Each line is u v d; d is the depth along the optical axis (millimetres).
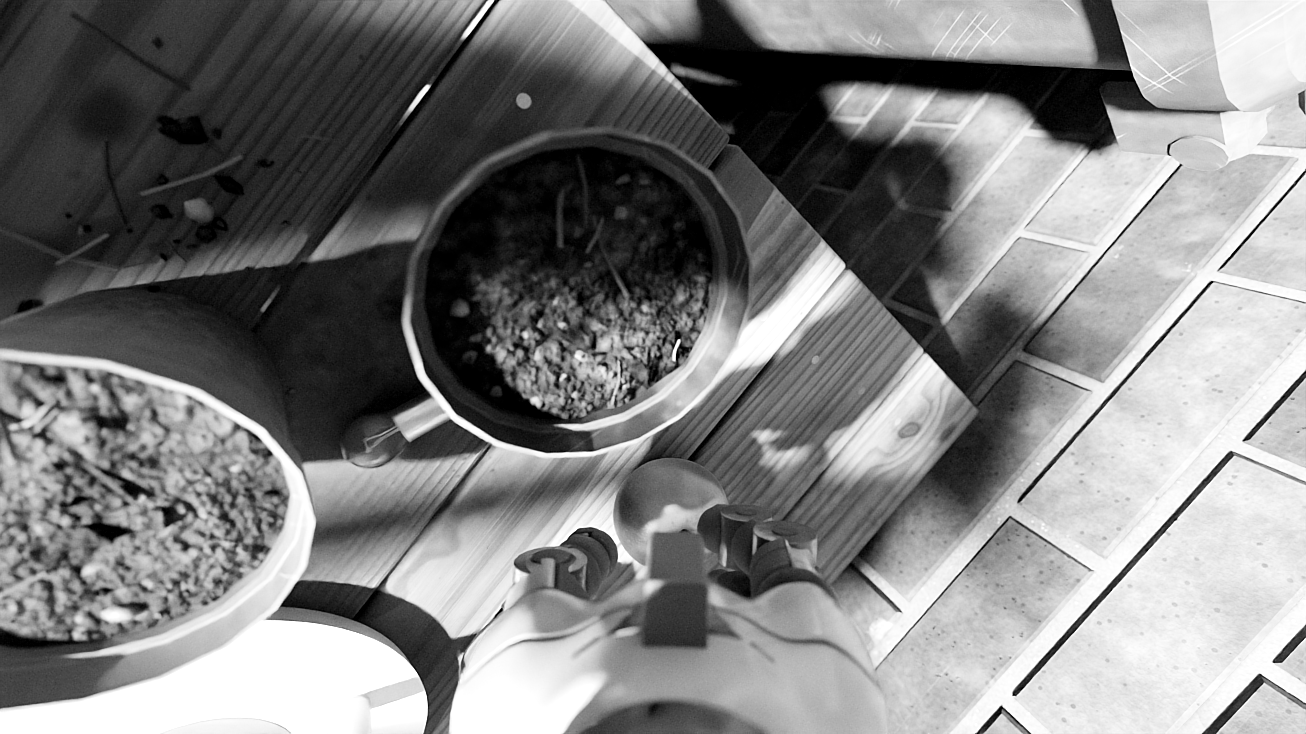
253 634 244
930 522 463
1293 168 418
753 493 376
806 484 397
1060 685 362
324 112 193
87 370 133
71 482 142
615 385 201
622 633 134
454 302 165
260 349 205
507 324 177
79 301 170
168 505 157
